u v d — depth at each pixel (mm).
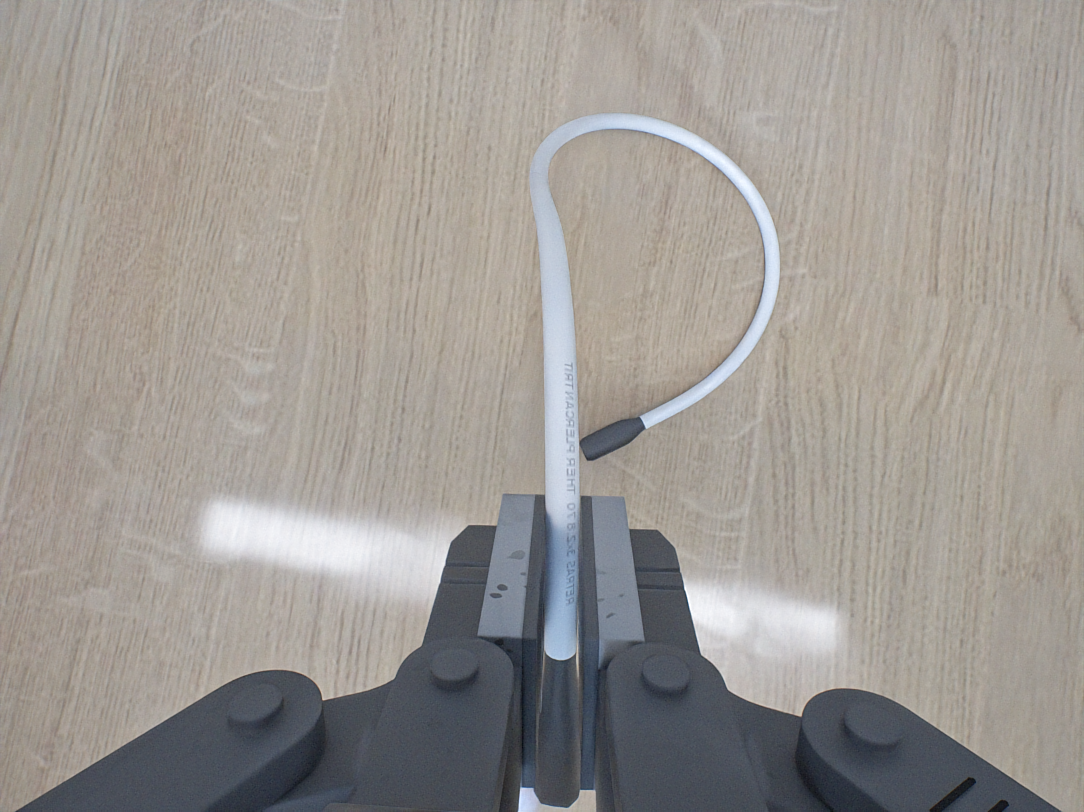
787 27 285
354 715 79
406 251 282
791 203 280
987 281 277
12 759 273
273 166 286
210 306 283
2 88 290
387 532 276
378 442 278
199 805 63
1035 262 277
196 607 275
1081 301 275
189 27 290
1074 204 278
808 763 70
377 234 283
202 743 69
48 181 287
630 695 75
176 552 277
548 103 285
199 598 275
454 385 279
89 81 289
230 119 287
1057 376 274
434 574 274
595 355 278
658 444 275
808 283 278
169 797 64
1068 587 269
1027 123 280
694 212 281
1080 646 267
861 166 281
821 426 274
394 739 69
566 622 116
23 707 274
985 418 273
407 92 286
